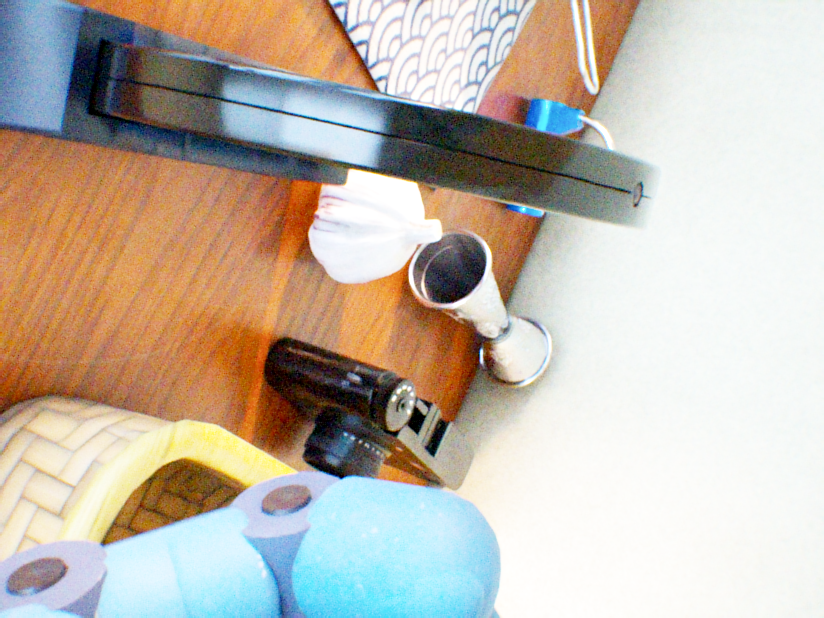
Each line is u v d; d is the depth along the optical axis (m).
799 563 0.574
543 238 0.715
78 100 0.331
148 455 0.342
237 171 0.454
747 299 0.646
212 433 0.368
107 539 0.430
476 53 0.587
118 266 0.411
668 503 0.613
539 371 0.657
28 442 0.359
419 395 0.631
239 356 0.485
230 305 0.471
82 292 0.400
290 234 0.494
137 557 0.100
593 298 0.684
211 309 0.461
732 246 0.664
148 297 0.429
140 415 0.376
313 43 0.475
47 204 0.377
